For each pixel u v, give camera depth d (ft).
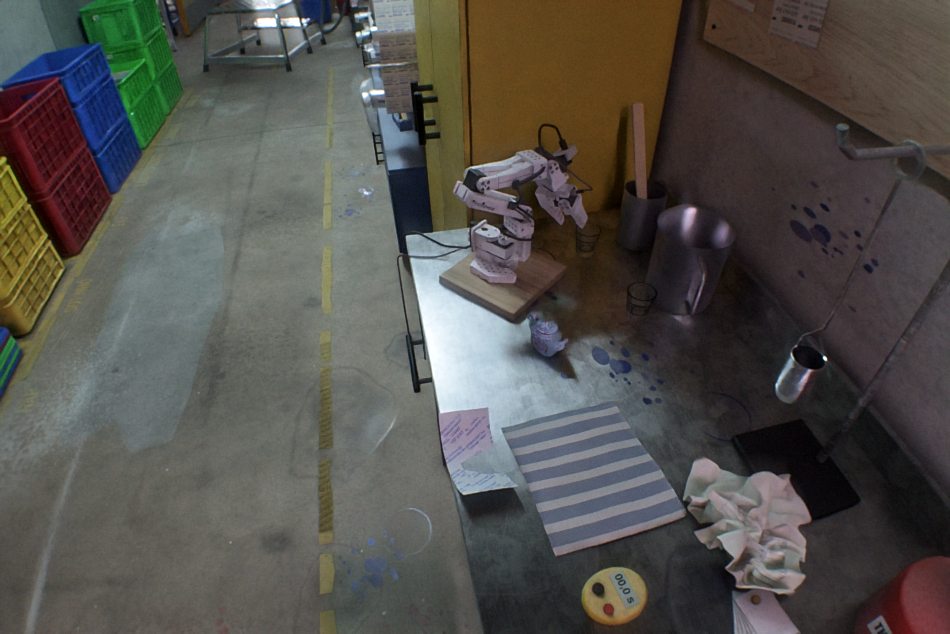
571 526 2.062
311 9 19.703
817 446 2.274
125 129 10.621
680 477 2.227
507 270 3.161
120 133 10.398
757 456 2.249
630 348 2.808
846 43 2.069
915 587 1.486
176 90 13.936
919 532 1.972
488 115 3.381
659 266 2.911
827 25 2.145
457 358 2.764
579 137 3.627
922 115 1.794
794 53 2.377
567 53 3.222
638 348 2.807
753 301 2.958
